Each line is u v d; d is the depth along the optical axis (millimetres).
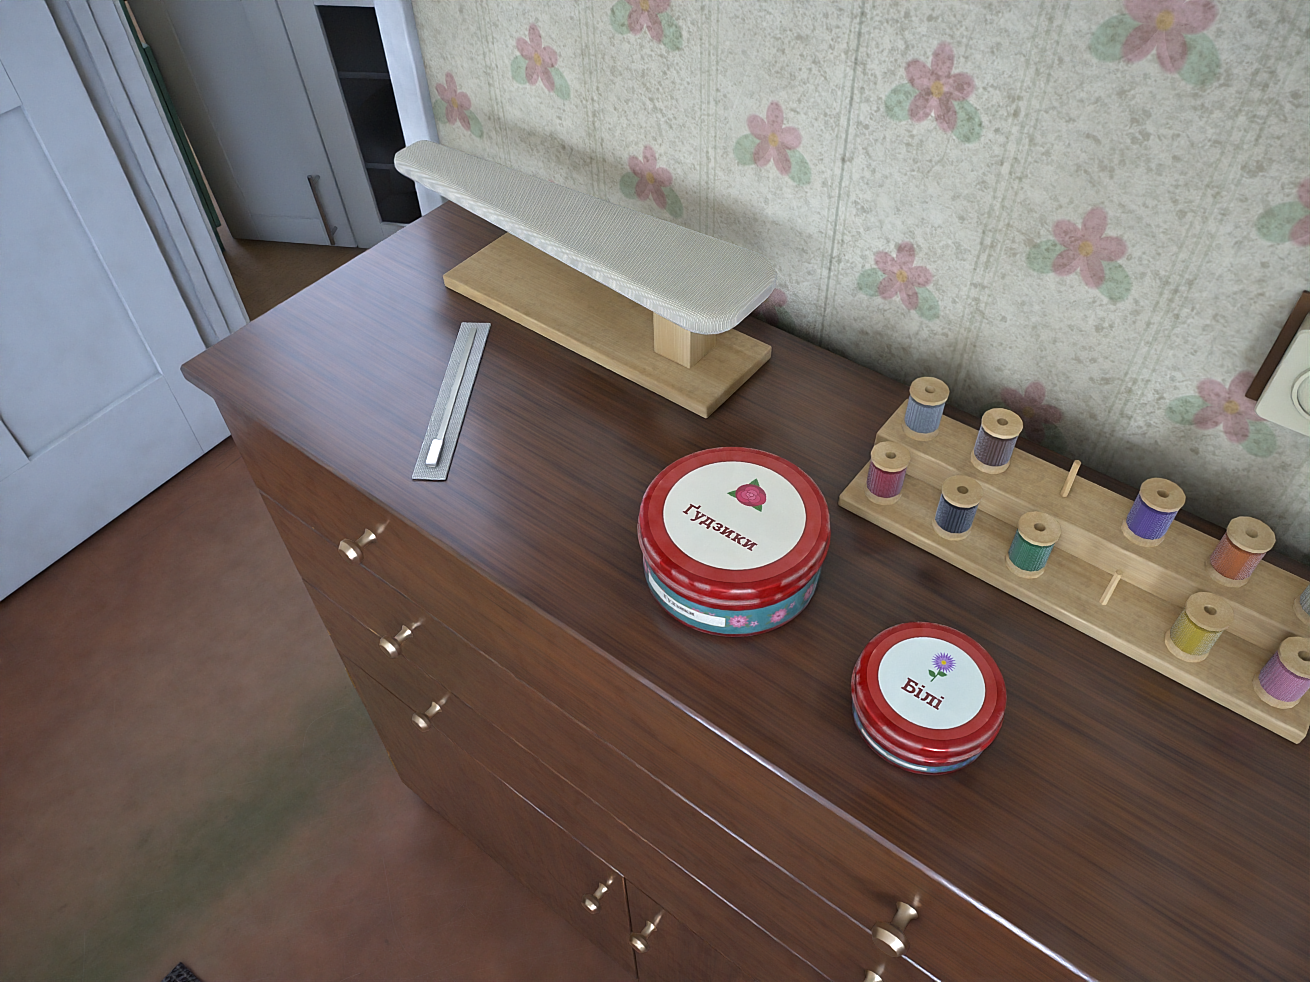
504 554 732
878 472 719
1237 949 530
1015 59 637
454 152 929
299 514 976
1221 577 646
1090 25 596
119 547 1981
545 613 696
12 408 1757
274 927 1468
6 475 1788
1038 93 641
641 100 864
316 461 806
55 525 1916
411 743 1308
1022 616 682
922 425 734
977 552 706
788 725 631
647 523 672
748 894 822
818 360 871
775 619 669
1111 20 586
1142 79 596
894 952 621
